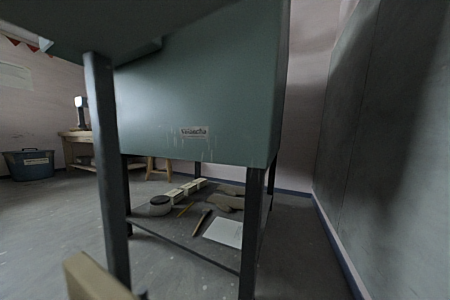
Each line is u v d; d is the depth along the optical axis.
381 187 0.338
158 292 0.420
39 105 1.646
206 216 0.635
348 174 0.511
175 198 0.748
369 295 0.357
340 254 0.527
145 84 0.424
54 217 0.800
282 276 0.475
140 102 0.446
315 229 0.726
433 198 0.221
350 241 0.449
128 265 0.212
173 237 0.499
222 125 0.324
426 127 0.245
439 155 0.219
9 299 0.397
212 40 0.308
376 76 0.406
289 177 1.162
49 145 1.747
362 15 0.538
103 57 0.159
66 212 0.854
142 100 0.440
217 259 0.411
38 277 0.460
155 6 0.098
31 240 0.622
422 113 0.255
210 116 0.335
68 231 0.684
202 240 0.486
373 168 0.375
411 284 0.241
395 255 0.279
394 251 0.282
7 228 0.699
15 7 0.100
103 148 0.168
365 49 0.487
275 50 0.255
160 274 0.476
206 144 0.351
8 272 0.475
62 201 0.997
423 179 0.240
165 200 0.645
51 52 0.393
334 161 0.664
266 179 1.252
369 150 0.401
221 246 0.460
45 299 0.398
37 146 1.663
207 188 0.989
